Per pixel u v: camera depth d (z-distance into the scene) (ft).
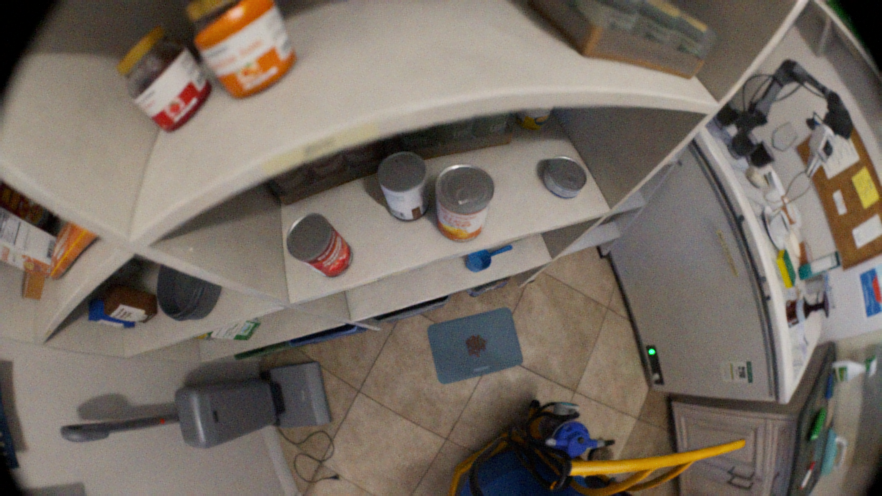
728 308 1.976
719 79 0.538
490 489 2.378
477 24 0.614
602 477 1.764
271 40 0.430
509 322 4.045
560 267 4.281
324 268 1.336
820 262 1.005
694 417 2.767
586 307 4.111
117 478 0.658
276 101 0.525
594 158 1.631
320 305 1.971
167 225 0.486
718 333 2.152
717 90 0.577
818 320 1.214
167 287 1.332
